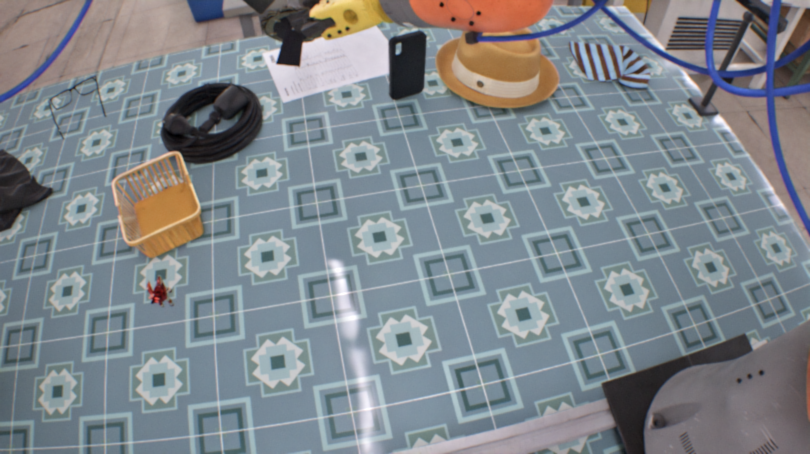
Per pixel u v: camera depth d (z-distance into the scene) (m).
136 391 0.690
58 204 0.895
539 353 0.738
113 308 0.768
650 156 0.978
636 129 1.024
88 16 2.825
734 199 0.918
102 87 1.107
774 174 2.049
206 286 0.797
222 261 0.825
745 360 0.497
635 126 1.029
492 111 1.041
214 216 0.879
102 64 2.477
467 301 0.789
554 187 0.924
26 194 0.888
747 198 0.921
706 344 0.740
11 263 0.812
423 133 1.000
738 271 0.819
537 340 0.750
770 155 2.123
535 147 0.983
